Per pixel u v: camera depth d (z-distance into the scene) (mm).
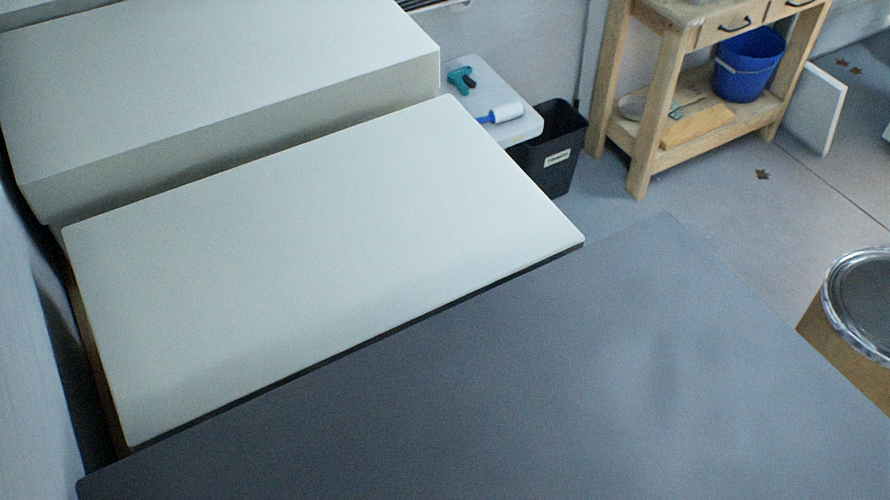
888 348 1922
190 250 452
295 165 503
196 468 333
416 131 527
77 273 439
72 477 348
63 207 502
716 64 3222
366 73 557
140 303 425
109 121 517
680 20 2505
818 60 3888
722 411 353
